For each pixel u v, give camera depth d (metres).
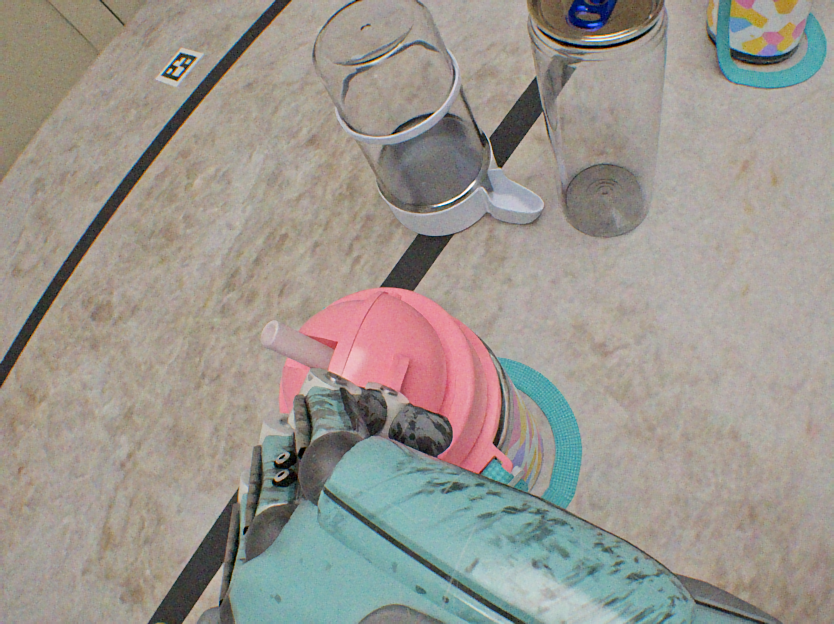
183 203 0.448
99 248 0.463
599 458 0.295
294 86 0.458
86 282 0.453
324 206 0.403
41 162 0.546
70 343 0.435
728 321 0.299
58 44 0.760
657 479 0.283
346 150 0.416
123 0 0.804
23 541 0.385
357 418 0.076
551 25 0.207
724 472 0.274
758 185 0.319
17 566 0.379
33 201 0.525
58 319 0.450
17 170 0.560
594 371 0.312
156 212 0.455
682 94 0.354
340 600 0.057
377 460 0.062
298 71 0.464
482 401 0.168
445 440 0.101
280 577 0.061
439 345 0.153
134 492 0.369
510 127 0.382
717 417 0.284
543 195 0.357
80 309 0.445
